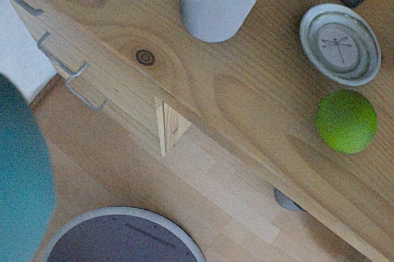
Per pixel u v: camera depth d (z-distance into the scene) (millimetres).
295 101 317
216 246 1136
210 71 318
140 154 1196
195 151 1213
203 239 1139
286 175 299
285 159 303
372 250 288
